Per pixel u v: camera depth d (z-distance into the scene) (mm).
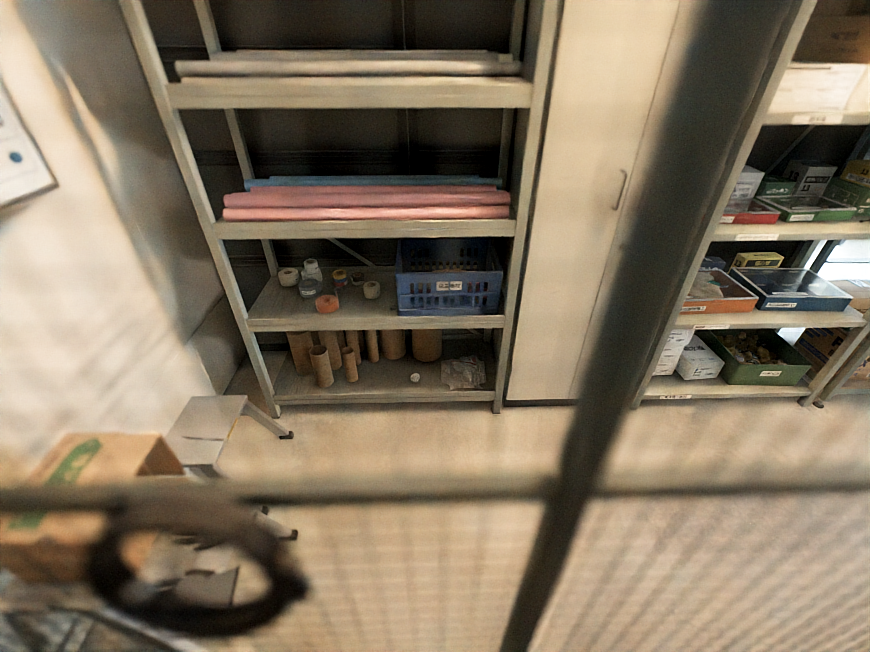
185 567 1347
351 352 1812
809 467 455
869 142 1624
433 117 1581
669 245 255
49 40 1104
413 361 2031
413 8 1362
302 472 1643
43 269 1076
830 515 505
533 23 1296
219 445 1396
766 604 1260
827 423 1856
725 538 1427
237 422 369
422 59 1171
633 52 1068
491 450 1732
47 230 1089
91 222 1233
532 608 616
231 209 253
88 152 1226
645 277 268
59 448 927
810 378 2102
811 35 1335
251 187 1473
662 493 443
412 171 1682
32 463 1039
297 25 1397
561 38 1046
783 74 1104
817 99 1200
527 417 1883
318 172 1693
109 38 1315
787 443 1763
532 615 634
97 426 1244
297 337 1809
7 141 977
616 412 349
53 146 1111
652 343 303
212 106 1110
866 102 1211
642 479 442
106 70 1300
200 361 1810
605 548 1398
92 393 1227
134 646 1171
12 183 987
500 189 1550
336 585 1303
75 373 1169
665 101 232
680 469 453
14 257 266
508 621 736
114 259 1321
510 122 228
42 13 194
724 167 227
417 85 1096
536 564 533
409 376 1940
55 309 1109
